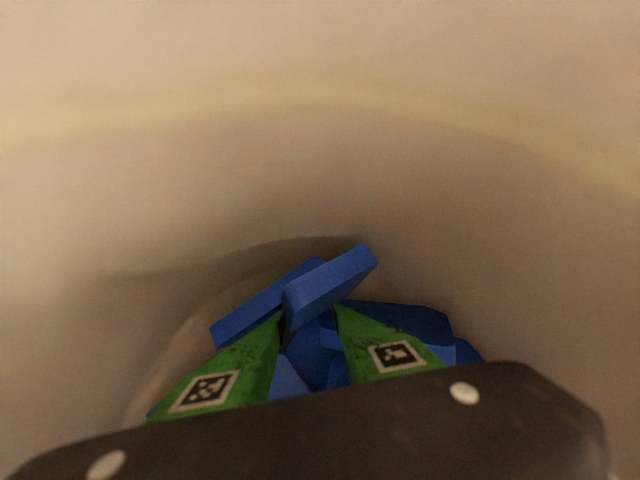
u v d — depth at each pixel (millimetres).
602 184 75
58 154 59
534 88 61
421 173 101
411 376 64
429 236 147
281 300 179
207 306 223
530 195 91
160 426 56
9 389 94
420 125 79
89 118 56
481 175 93
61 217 72
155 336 179
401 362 80
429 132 81
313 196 124
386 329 110
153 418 66
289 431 50
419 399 55
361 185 115
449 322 219
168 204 94
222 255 162
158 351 194
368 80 66
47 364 106
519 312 144
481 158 86
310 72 63
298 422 53
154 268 125
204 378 84
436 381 61
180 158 78
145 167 75
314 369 219
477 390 56
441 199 113
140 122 62
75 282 94
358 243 191
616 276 92
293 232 168
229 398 72
